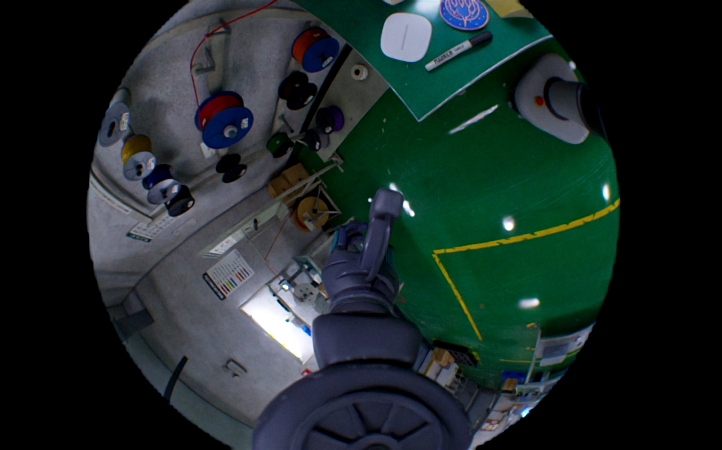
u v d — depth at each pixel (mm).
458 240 1315
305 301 1882
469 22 134
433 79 247
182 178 849
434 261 1650
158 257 1210
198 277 1542
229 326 1564
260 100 860
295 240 2364
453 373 2884
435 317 2305
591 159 318
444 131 934
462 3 111
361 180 1682
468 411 2562
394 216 77
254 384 1404
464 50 175
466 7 114
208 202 1415
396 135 1169
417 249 1721
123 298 699
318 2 233
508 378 1644
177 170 754
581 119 138
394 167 1347
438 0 133
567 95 164
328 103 1106
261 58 581
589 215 428
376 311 72
